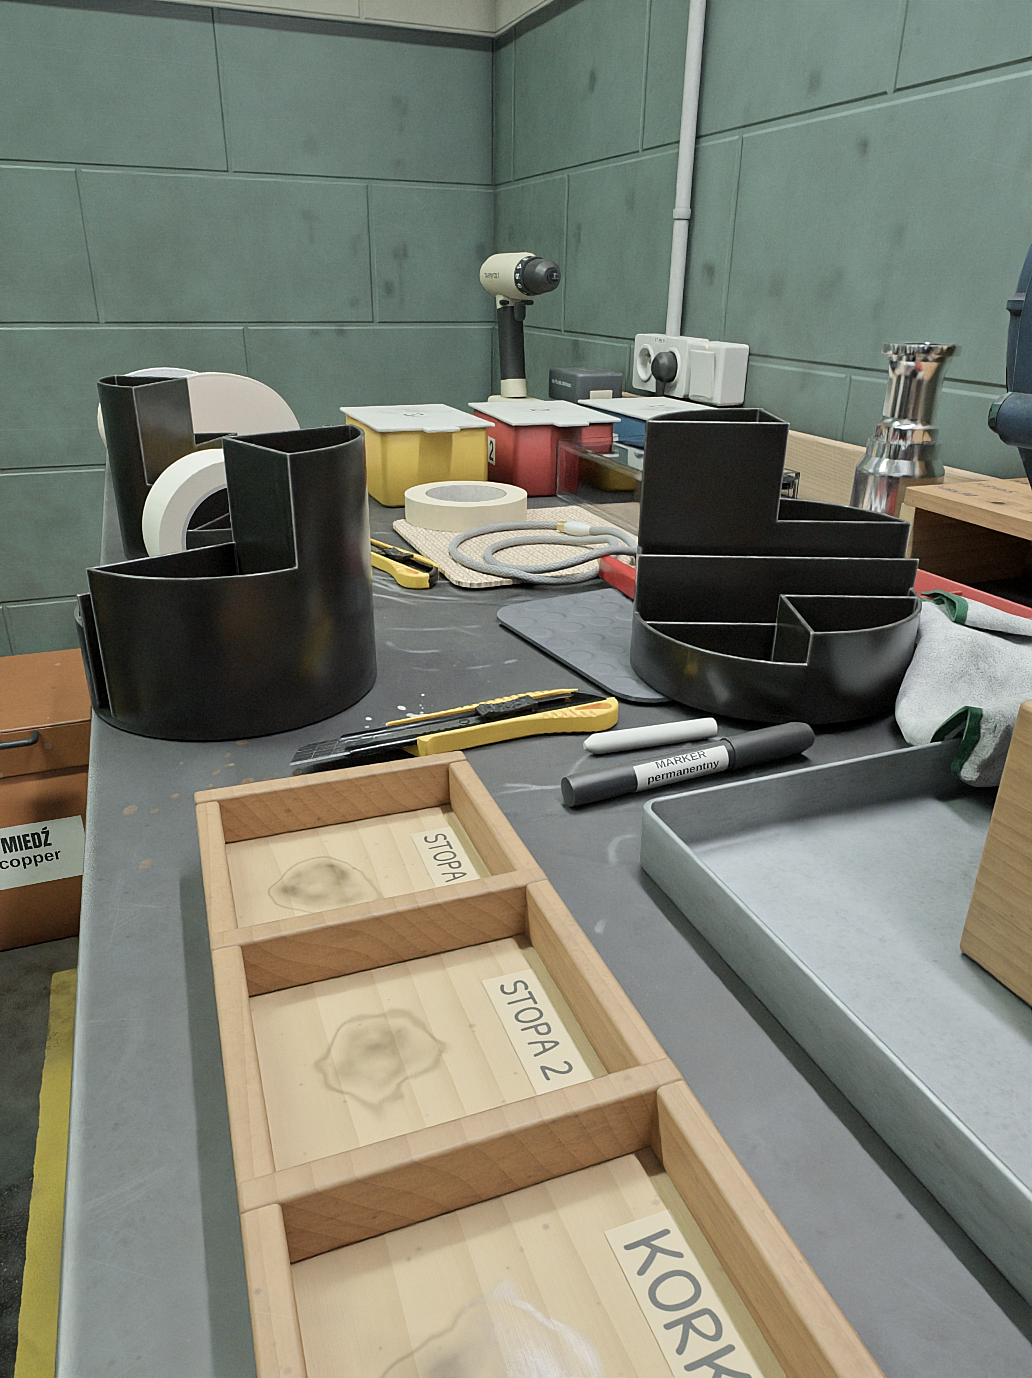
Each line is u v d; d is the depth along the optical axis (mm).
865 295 957
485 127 1781
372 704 534
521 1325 206
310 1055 277
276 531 477
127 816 420
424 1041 283
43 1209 1176
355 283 1801
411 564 769
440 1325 206
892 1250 236
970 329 843
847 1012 272
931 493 704
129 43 1535
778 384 1105
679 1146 231
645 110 1291
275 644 478
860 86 925
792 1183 253
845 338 992
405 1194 222
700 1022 308
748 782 396
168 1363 209
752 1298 206
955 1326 219
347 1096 263
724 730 510
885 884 375
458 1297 212
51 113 1532
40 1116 1305
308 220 1730
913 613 512
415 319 1867
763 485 547
